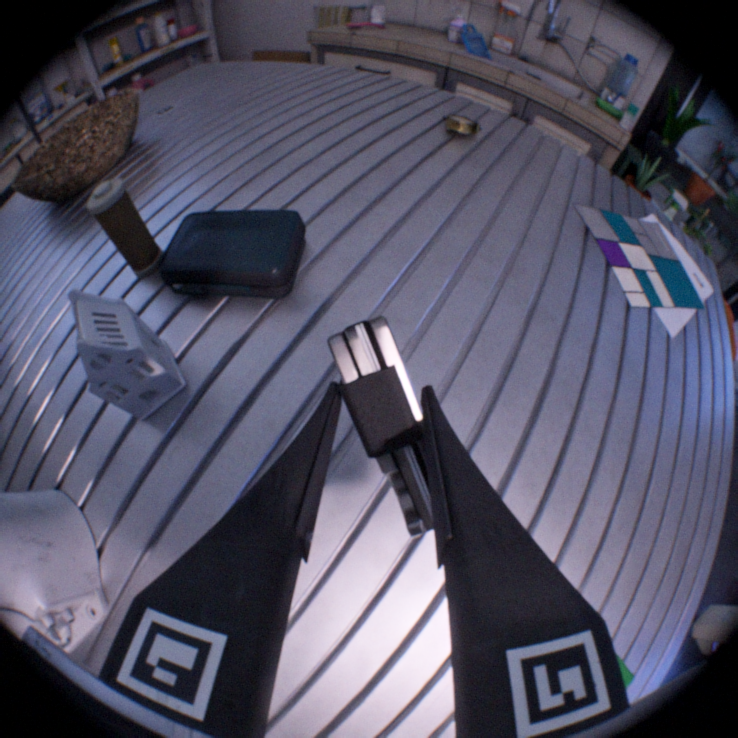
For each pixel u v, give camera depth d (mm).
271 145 455
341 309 330
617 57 534
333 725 180
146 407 266
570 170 493
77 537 203
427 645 214
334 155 439
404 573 241
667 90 517
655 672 168
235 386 294
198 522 245
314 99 538
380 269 352
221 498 255
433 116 522
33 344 296
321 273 346
